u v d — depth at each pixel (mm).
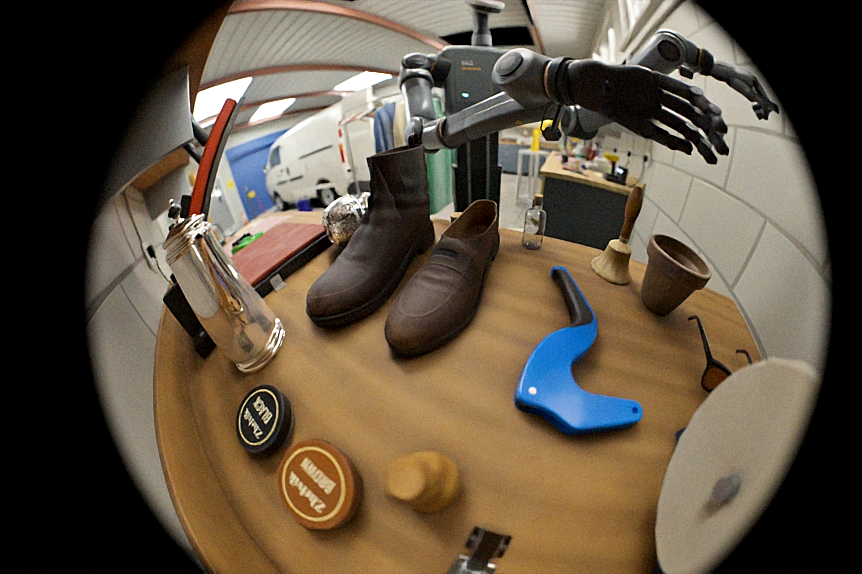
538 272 329
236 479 90
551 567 64
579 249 384
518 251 379
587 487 112
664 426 130
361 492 119
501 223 2637
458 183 843
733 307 223
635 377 180
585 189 1068
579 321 221
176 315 158
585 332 209
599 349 215
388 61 3009
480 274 280
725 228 280
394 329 211
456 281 247
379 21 1252
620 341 219
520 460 141
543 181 1163
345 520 89
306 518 79
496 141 738
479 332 247
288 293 320
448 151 1626
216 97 1038
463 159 779
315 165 3060
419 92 412
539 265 344
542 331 242
